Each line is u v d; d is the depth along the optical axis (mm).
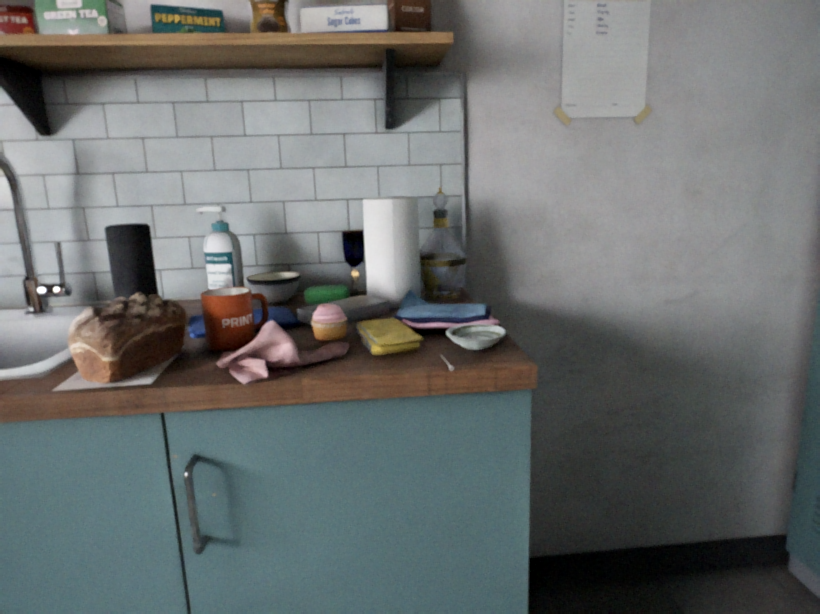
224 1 1203
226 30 1215
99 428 762
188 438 777
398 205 1106
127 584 815
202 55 1098
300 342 932
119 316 761
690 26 1310
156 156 1247
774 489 1608
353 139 1281
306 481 808
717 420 1541
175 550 811
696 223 1414
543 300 1418
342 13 1047
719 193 1403
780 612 1479
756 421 1554
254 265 1319
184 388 741
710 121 1362
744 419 1549
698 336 1482
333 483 813
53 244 1265
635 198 1385
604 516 1571
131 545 803
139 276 942
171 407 745
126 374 762
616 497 1562
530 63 1292
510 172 1341
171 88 1221
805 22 1334
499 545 863
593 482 1545
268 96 1243
